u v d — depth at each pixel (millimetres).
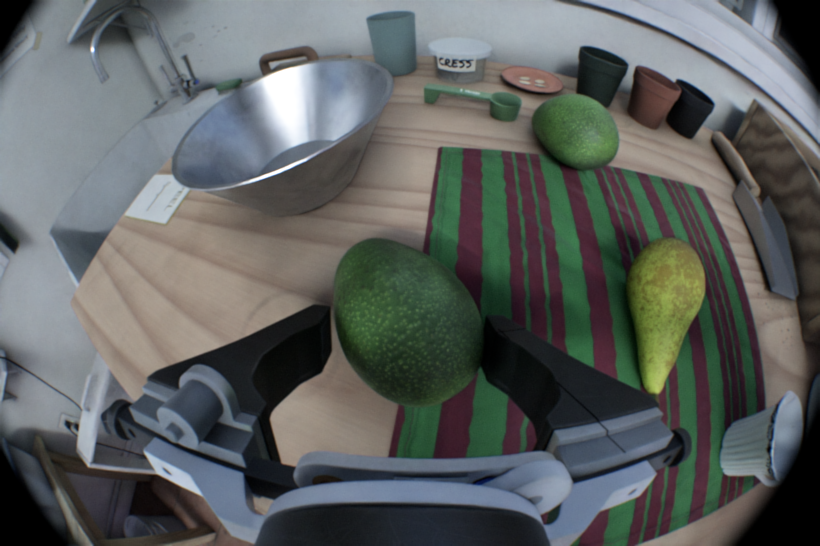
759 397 92
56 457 309
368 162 274
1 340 239
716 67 224
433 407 151
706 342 137
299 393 161
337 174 210
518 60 411
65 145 442
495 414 144
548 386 87
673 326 118
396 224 228
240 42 518
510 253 202
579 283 182
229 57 561
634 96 278
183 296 209
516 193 233
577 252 196
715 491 70
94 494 444
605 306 170
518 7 333
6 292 282
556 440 58
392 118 317
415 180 253
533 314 175
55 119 375
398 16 353
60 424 411
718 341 133
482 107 317
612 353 151
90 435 414
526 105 317
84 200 533
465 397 152
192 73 538
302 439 145
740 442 71
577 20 310
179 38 519
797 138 137
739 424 83
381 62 373
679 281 116
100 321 200
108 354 178
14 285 315
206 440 50
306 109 287
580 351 156
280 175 162
